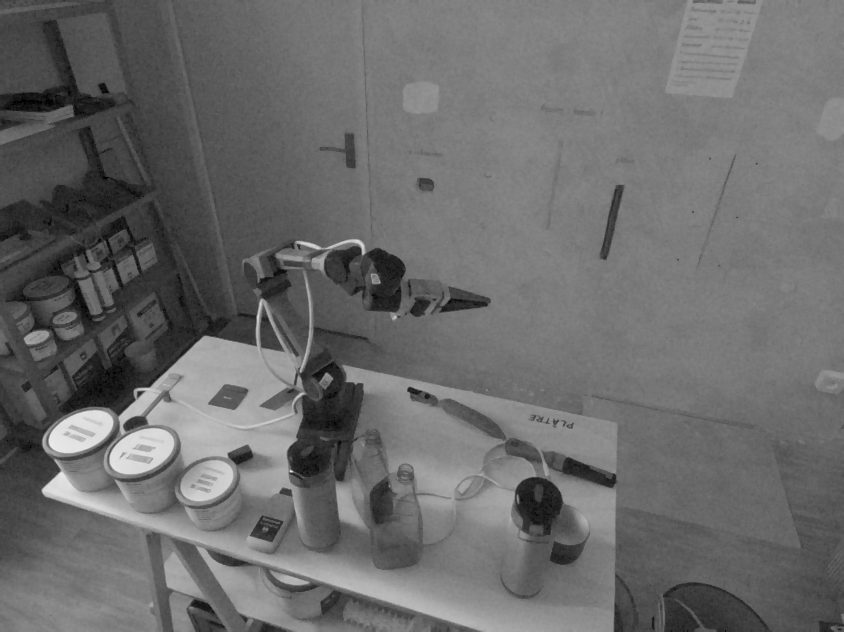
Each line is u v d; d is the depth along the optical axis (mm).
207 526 1095
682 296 2215
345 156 2379
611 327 2389
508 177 2161
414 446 1301
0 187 2022
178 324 2893
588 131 1980
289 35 2164
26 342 1946
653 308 2281
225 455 1272
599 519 1140
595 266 2257
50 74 2129
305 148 2416
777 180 1882
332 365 1233
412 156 2232
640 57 1805
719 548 1942
